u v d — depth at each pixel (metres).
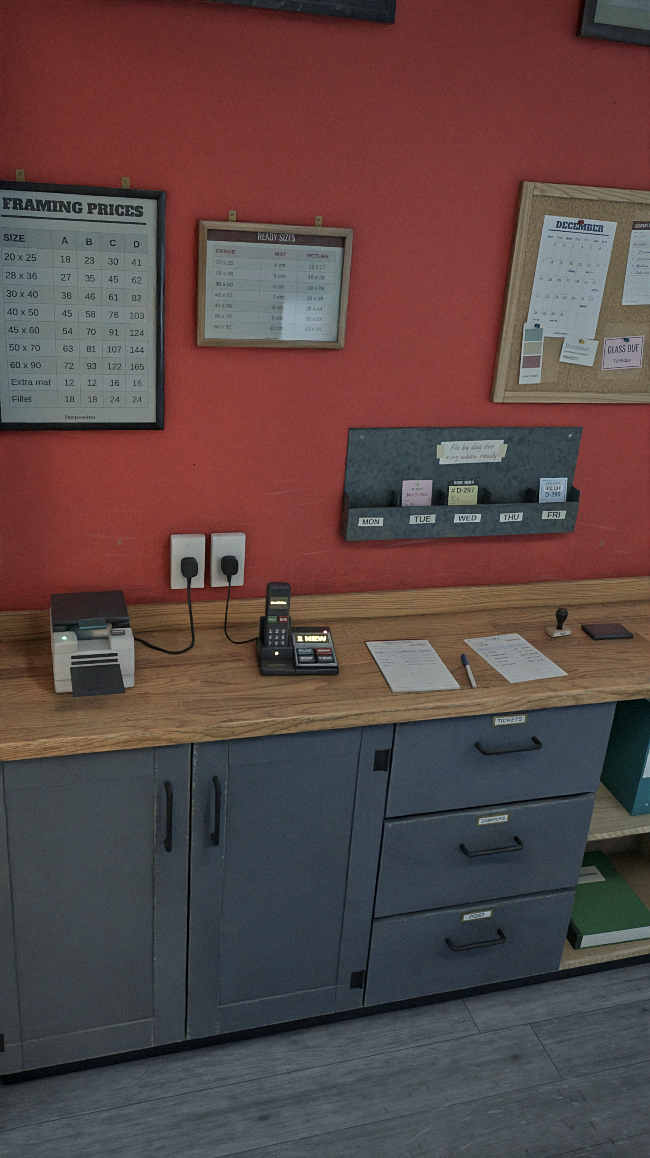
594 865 2.606
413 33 1.760
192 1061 2.126
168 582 2.044
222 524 2.028
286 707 1.804
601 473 2.249
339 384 1.981
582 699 1.958
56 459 1.876
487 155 1.885
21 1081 2.047
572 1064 2.188
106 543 1.971
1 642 1.965
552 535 2.278
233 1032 2.168
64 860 1.782
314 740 1.833
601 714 2.016
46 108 1.640
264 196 1.796
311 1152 1.947
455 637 2.135
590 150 1.940
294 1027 2.218
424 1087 2.106
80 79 1.638
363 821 1.945
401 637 2.116
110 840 1.794
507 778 2.011
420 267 1.934
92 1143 1.932
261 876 1.930
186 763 1.771
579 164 1.945
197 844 1.849
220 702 1.805
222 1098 2.046
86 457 1.891
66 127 1.660
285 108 1.747
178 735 1.719
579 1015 2.321
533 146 1.904
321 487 2.060
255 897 1.947
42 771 1.692
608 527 2.315
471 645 2.102
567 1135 2.022
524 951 2.236
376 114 1.796
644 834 2.716
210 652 1.988
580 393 2.130
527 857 2.119
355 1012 2.256
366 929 2.065
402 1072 2.137
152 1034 2.007
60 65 1.621
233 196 1.781
